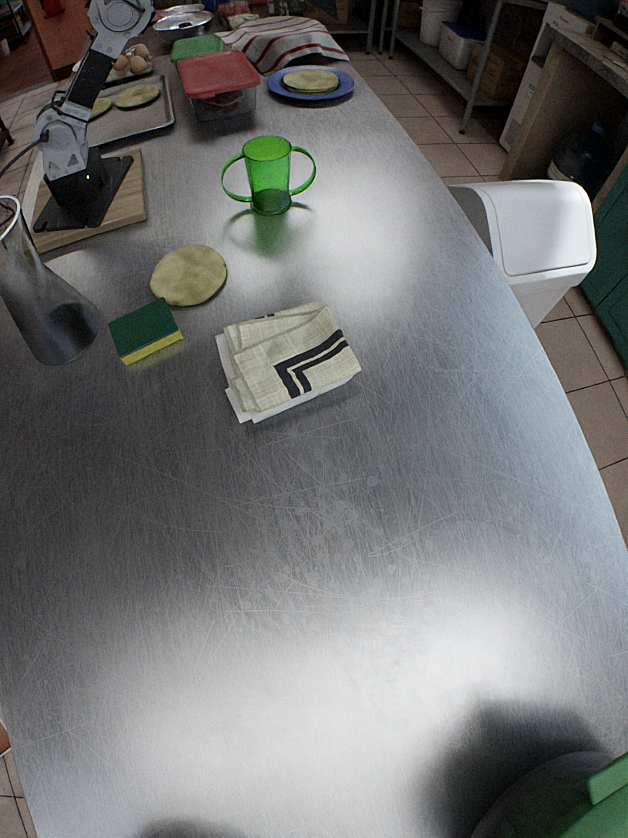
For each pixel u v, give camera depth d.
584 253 0.889
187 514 0.415
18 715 0.323
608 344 1.568
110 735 0.325
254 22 0.771
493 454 0.441
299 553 0.402
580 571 0.390
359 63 2.523
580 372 1.510
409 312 0.511
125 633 0.367
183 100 0.731
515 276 0.902
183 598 0.383
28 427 0.449
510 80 1.828
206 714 0.339
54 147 0.461
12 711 0.324
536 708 0.336
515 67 1.746
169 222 0.574
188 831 0.288
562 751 0.314
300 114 0.697
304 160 0.633
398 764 0.320
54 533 0.402
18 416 0.454
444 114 2.233
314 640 0.370
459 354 0.489
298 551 0.402
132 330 0.472
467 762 0.318
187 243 0.556
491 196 0.817
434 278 0.534
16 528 0.402
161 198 0.597
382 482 0.430
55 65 2.457
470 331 0.502
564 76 1.313
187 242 0.557
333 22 2.422
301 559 0.399
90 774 0.306
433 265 0.543
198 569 0.394
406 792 0.308
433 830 0.289
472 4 2.103
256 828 0.293
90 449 0.440
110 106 0.737
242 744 0.329
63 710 0.331
